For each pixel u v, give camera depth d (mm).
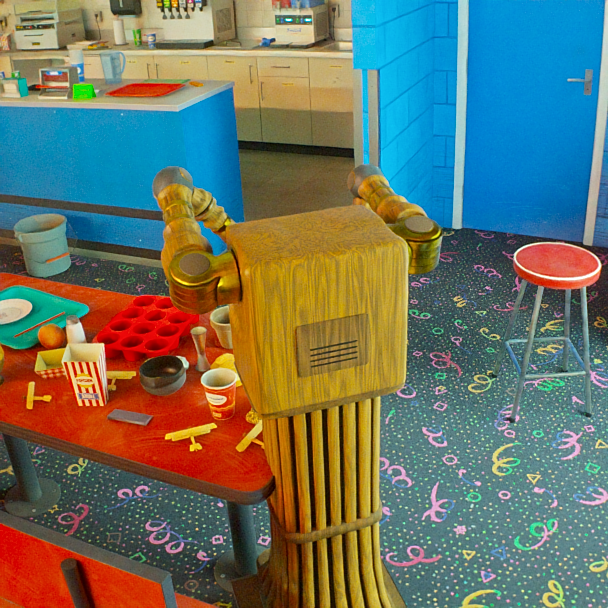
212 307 1498
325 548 1761
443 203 4789
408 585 2304
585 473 2702
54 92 4438
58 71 4343
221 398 1873
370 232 1478
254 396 1510
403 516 2582
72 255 4780
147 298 2443
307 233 1489
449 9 4217
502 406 3114
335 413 1587
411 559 2401
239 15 6692
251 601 2124
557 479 2687
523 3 4043
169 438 1819
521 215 4622
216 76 6388
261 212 5264
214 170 4443
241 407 1959
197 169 4264
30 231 4605
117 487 2793
